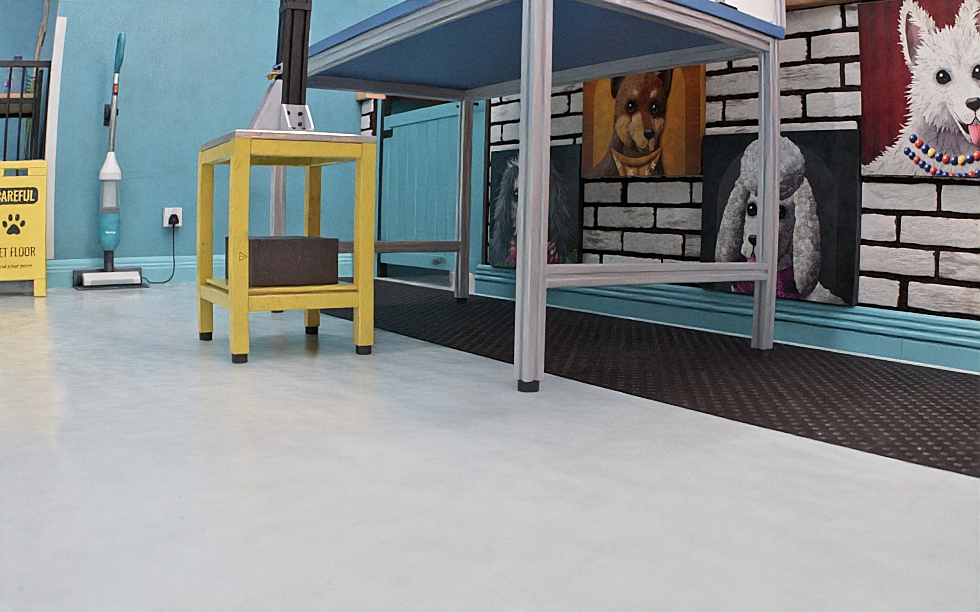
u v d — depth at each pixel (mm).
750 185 2070
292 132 1571
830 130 1851
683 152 2255
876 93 1733
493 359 1711
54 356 1526
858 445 1038
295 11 1686
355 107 3933
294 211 3802
